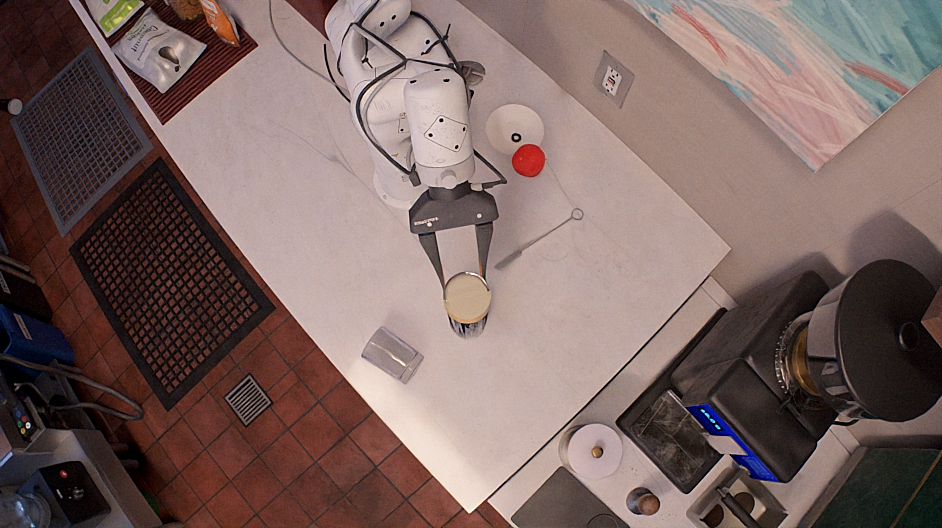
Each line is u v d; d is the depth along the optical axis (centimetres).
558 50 109.7
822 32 53.7
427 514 197.3
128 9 124.1
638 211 111.9
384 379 104.2
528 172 108.6
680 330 120.9
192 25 124.4
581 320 106.6
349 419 206.1
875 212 70.0
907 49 45.8
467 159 73.6
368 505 198.0
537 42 113.4
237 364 211.4
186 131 117.8
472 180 113.8
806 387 75.0
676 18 72.0
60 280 220.2
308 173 114.6
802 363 75.6
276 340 213.5
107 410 195.9
